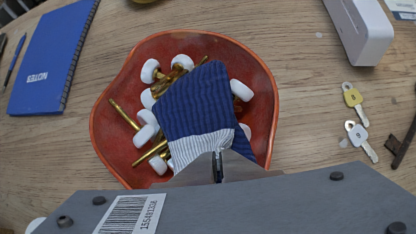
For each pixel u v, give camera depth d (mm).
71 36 338
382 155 228
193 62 260
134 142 223
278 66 281
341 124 248
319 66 274
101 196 95
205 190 100
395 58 264
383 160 226
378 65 264
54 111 304
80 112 298
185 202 91
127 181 196
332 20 290
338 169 100
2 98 343
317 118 254
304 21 299
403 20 282
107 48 328
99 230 71
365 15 210
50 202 260
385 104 247
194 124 201
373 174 87
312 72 273
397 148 222
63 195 262
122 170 208
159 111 205
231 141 196
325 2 296
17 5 1727
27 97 312
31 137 299
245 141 201
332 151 240
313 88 266
